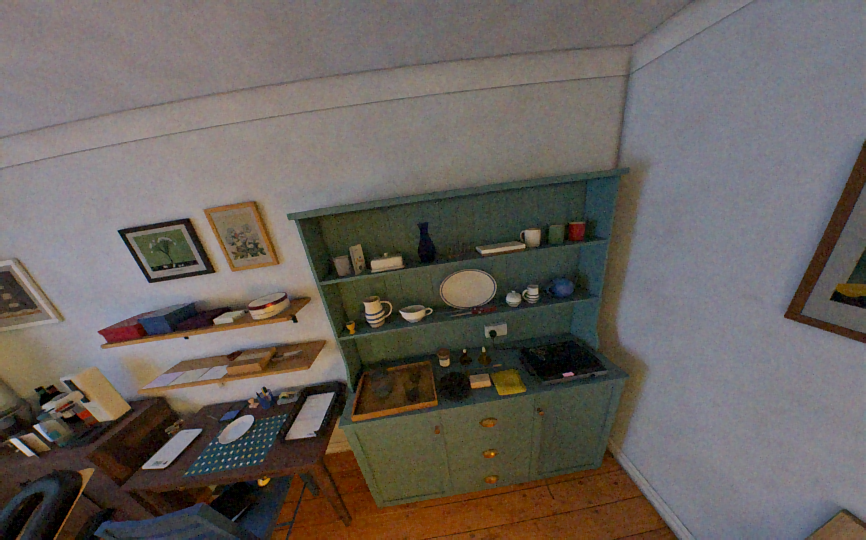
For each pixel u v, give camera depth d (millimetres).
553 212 1176
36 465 1036
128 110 833
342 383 1515
